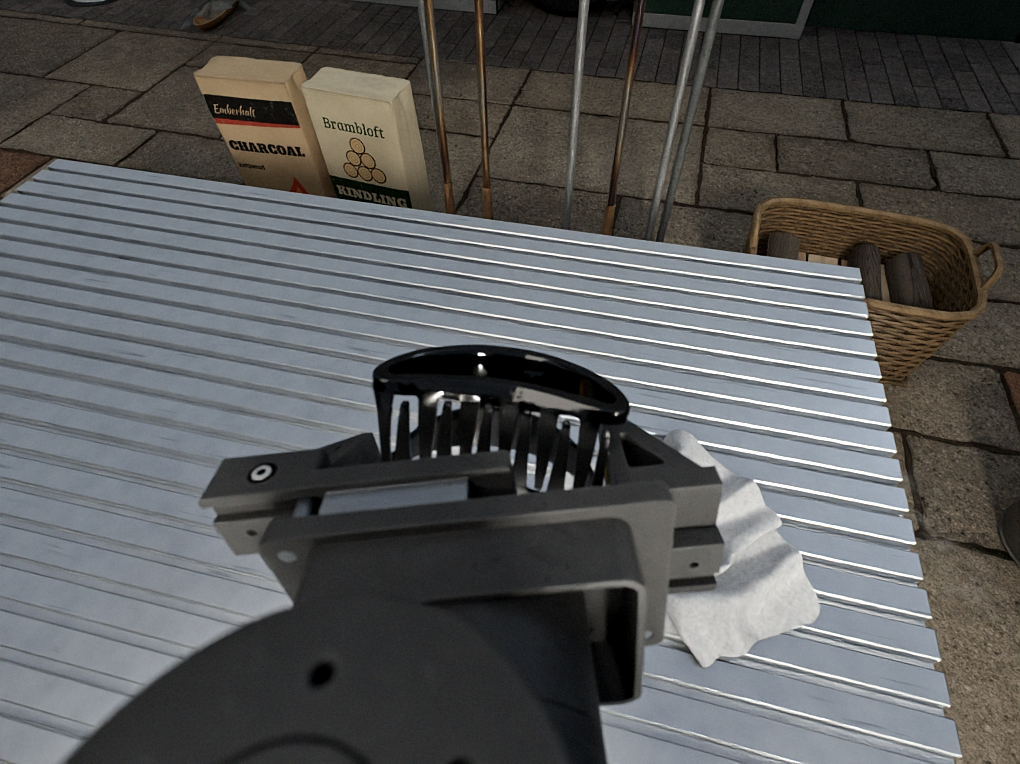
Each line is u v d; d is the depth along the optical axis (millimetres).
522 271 744
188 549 516
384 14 3199
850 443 575
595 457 569
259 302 714
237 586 495
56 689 448
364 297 726
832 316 684
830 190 2098
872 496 538
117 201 852
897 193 2080
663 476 169
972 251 1419
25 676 454
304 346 670
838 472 563
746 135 2346
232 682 58
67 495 562
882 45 2840
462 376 183
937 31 2800
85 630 486
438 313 698
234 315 712
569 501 133
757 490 529
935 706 441
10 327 693
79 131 2435
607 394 186
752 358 649
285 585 145
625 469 173
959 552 1255
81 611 484
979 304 1308
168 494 550
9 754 423
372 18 3168
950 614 1175
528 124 2433
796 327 682
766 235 1666
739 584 472
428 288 732
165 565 507
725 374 633
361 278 748
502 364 207
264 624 63
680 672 448
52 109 2561
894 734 421
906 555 503
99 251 783
